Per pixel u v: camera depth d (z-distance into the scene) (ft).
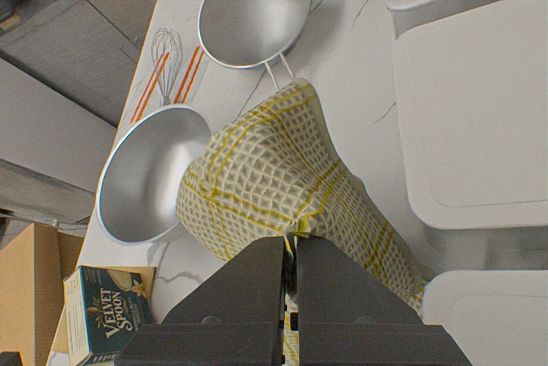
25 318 3.442
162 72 1.997
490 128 0.561
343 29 1.426
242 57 1.617
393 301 0.291
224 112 1.577
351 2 1.471
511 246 0.833
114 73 5.001
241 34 1.656
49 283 3.785
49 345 3.322
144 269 1.385
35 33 4.323
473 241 0.877
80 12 3.957
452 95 0.617
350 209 0.603
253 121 0.548
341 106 1.264
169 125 1.435
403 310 0.277
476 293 0.481
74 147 5.387
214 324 0.238
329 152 0.674
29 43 4.504
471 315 0.470
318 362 0.195
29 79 5.063
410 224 0.970
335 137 1.219
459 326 0.471
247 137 0.526
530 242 0.818
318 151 0.645
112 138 6.315
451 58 0.649
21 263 3.909
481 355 0.447
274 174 0.495
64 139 5.260
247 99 1.537
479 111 0.581
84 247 1.664
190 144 1.500
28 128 4.743
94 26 4.150
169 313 0.291
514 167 0.520
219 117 1.579
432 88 0.642
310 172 0.571
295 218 0.461
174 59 1.993
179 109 1.329
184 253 1.337
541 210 0.484
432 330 0.220
